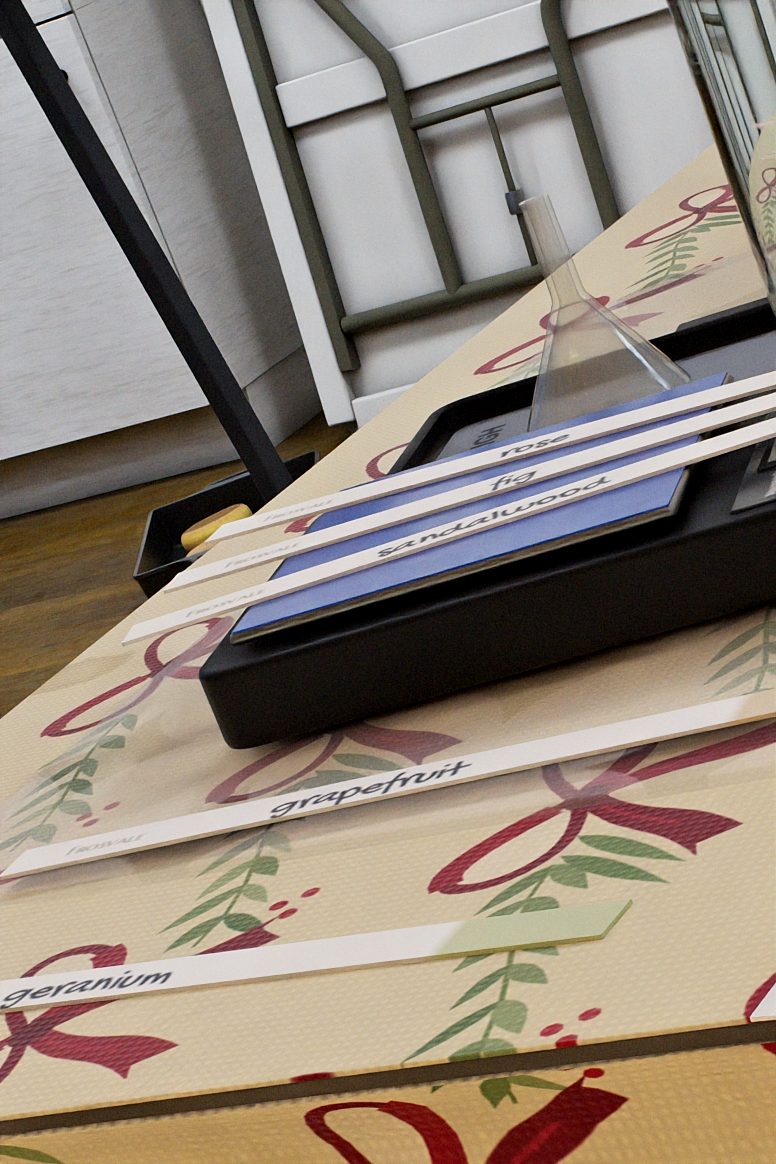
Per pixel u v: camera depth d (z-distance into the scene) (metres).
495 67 4.083
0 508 4.692
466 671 0.419
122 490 4.573
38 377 4.476
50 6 4.210
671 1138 0.312
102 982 0.372
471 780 0.388
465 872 0.364
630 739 0.379
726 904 0.327
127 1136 0.343
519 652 0.417
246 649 0.433
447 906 0.356
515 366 0.624
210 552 0.567
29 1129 0.353
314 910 0.370
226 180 4.474
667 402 0.463
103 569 4.122
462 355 0.654
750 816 0.348
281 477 2.926
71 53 4.228
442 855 0.372
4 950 0.398
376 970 0.345
